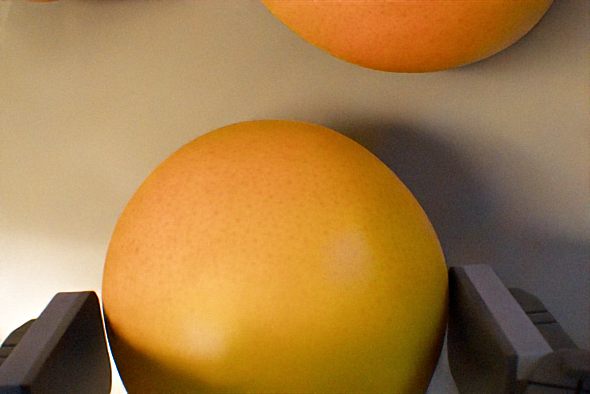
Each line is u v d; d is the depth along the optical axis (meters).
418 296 0.108
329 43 0.125
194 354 0.101
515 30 0.120
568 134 0.150
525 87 0.153
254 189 0.106
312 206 0.105
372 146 0.161
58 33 0.183
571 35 0.151
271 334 0.099
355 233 0.105
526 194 0.152
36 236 0.181
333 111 0.164
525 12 0.116
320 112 0.164
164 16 0.176
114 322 0.112
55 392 0.101
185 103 0.173
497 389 0.096
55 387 0.101
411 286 0.107
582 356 0.083
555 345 0.099
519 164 0.153
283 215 0.104
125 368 0.111
